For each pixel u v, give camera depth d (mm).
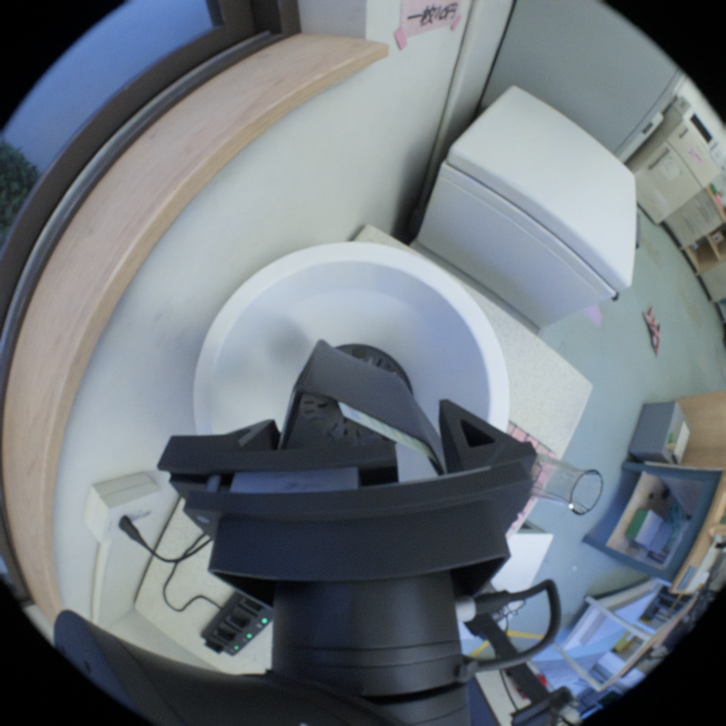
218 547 66
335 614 52
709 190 643
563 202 395
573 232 394
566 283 510
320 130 269
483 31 304
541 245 476
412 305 343
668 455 904
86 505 208
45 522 108
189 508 74
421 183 789
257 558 64
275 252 373
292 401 138
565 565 1102
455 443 118
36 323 130
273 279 280
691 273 1437
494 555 58
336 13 150
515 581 584
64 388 127
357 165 402
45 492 113
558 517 1154
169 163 149
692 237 1187
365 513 73
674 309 1358
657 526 796
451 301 277
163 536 468
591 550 1110
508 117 429
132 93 127
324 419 505
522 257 543
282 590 64
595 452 1205
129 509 256
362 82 249
